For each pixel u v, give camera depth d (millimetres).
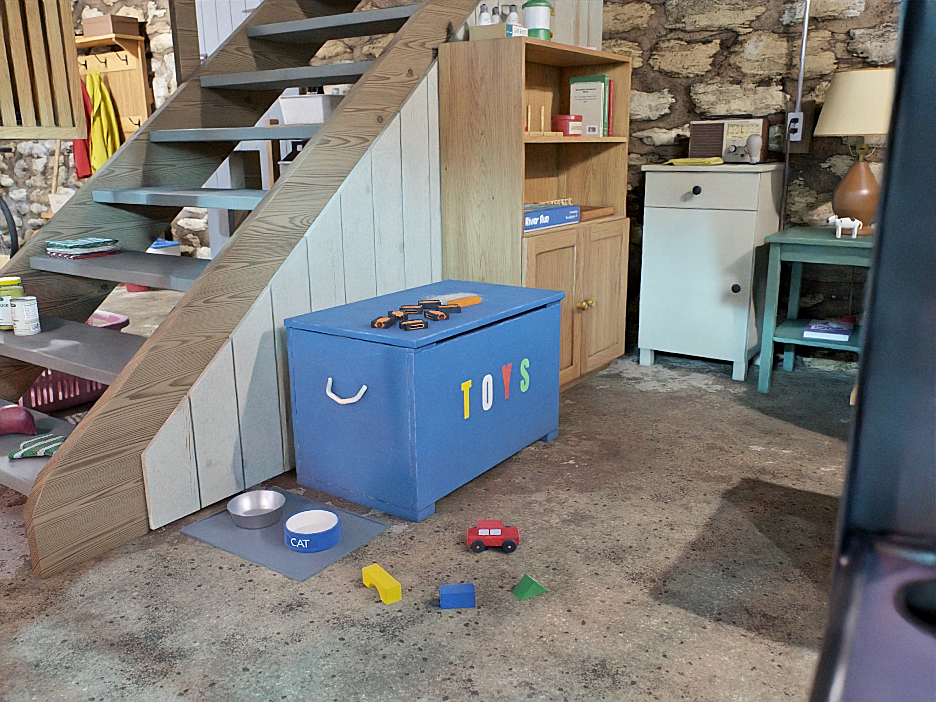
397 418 1908
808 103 3021
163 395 1891
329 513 1904
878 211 388
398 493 1960
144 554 1811
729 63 3184
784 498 2059
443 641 1481
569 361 2869
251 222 2044
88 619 1563
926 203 421
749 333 3030
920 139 416
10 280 2303
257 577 1709
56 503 1708
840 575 426
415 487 1922
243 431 2086
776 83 3110
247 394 2080
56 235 2534
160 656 1447
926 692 345
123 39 5125
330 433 2058
